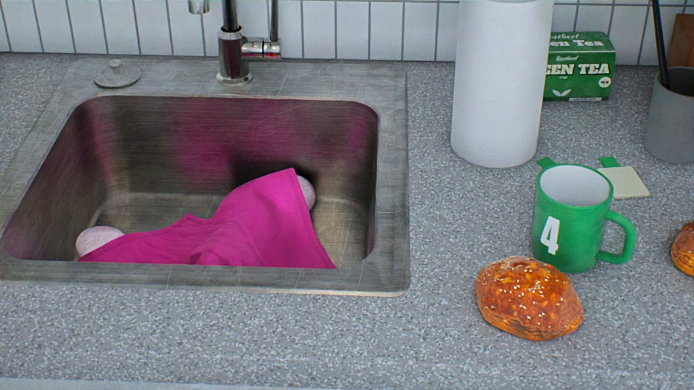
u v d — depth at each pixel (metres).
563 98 1.298
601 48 1.272
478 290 0.953
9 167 1.164
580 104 1.294
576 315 0.917
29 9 1.387
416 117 1.267
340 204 1.376
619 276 0.996
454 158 1.184
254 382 0.917
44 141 1.216
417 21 1.364
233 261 1.185
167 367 0.912
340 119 1.322
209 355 0.902
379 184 1.133
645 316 0.946
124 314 0.950
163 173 1.379
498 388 0.903
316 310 0.953
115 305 0.961
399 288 0.975
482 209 1.094
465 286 0.983
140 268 1.006
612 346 0.911
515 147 1.152
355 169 1.352
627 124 1.250
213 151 1.357
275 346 0.912
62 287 0.985
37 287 0.985
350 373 0.903
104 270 1.003
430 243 1.042
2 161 1.182
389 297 0.969
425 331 0.928
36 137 1.223
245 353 0.904
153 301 0.966
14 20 1.398
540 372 0.889
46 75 1.369
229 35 1.300
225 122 1.334
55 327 0.936
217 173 1.374
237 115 1.327
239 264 1.186
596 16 1.346
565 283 0.935
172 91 1.324
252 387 0.979
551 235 0.979
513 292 0.921
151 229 1.329
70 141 1.275
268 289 0.976
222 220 1.286
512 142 1.147
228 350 0.908
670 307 0.957
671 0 1.327
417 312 0.951
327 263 1.264
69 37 1.408
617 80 1.350
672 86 1.194
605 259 0.986
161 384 0.983
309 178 1.370
